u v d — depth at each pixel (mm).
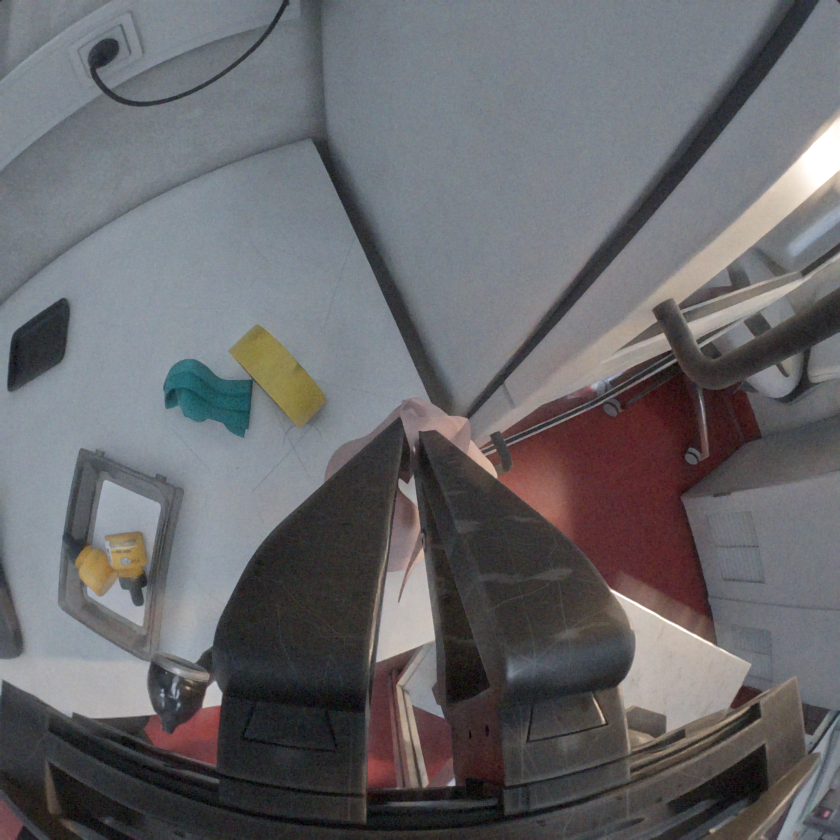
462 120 199
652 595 1174
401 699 831
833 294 71
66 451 392
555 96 124
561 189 158
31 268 421
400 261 453
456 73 174
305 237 488
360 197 507
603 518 1216
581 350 205
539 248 198
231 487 413
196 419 387
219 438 422
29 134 182
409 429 100
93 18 102
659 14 53
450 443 94
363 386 452
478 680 75
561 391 346
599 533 1204
